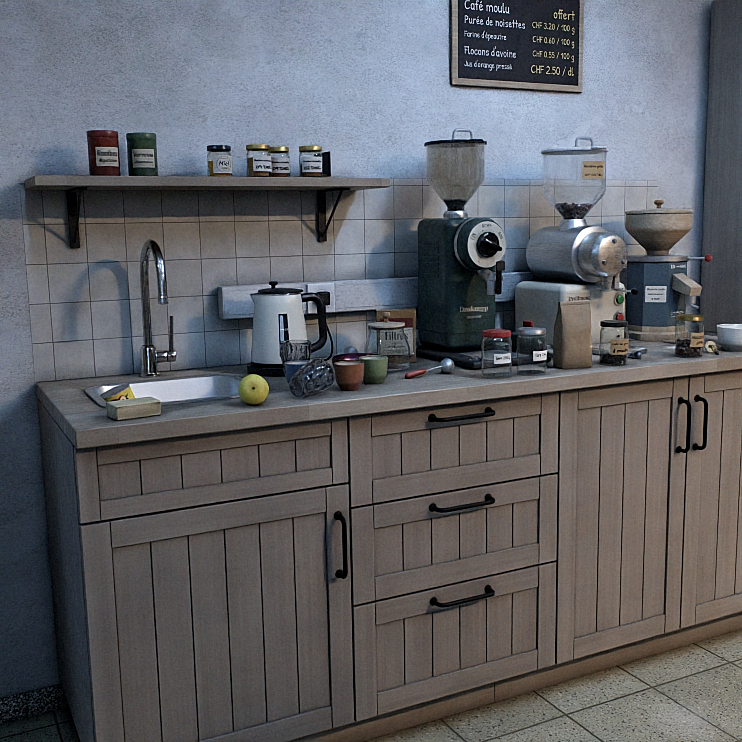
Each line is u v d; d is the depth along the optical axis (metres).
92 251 2.338
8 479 2.321
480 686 2.415
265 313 2.338
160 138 2.379
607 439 2.417
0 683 2.379
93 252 2.340
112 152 2.177
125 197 2.358
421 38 2.681
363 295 2.649
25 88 2.218
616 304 2.733
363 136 2.639
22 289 2.276
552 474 2.345
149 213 2.391
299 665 2.086
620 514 2.474
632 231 2.907
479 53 2.759
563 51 2.896
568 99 2.947
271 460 1.987
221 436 1.922
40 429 2.305
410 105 2.694
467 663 2.305
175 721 1.966
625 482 2.467
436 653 2.257
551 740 2.261
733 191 3.122
